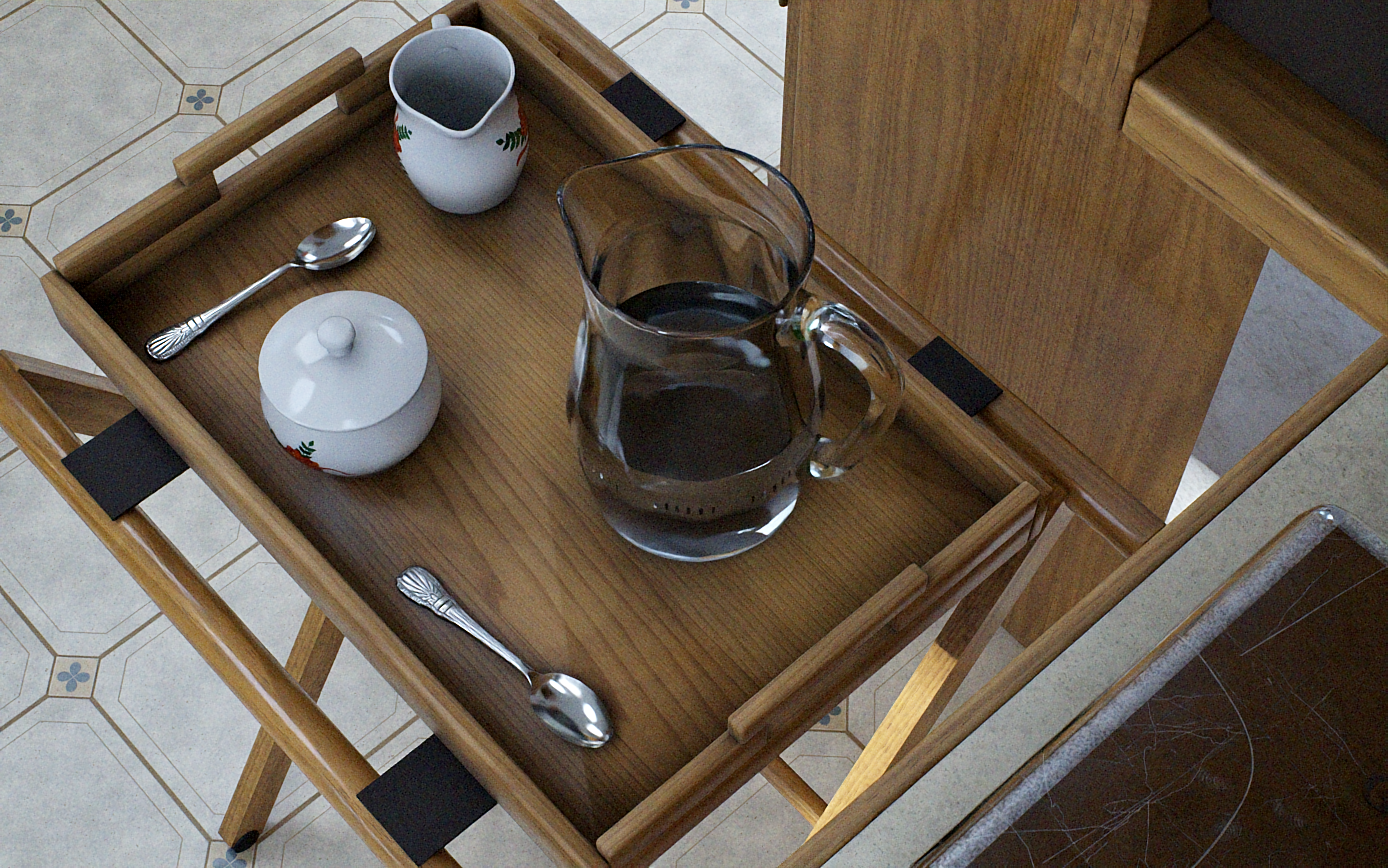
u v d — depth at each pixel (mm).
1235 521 900
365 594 1110
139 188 2134
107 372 1179
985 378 1190
